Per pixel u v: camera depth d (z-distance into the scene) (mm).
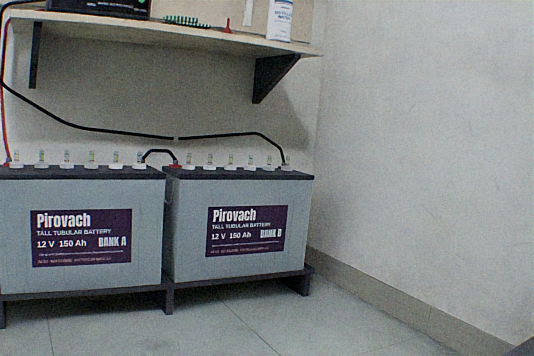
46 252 1216
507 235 1172
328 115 1895
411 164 1496
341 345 1320
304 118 1933
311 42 1879
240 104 1776
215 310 1499
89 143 1521
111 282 1331
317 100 1948
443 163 1376
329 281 1870
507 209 1173
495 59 1188
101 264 1305
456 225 1332
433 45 1391
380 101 1621
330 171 1889
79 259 1268
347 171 1793
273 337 1344
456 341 1304
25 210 1169
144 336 1266
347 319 1509
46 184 1187
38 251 1203
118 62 1515
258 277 1554
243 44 1410
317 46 1897
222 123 1754
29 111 1397
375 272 1652
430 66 1407
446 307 1358
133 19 1236
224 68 1713
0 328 1162
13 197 1146
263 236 1565
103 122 1531
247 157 1835
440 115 1381
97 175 1252
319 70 1925
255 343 1296
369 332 1418
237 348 1257
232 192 1478
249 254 1554
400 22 1514
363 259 1711
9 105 1360
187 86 1656
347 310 1585
